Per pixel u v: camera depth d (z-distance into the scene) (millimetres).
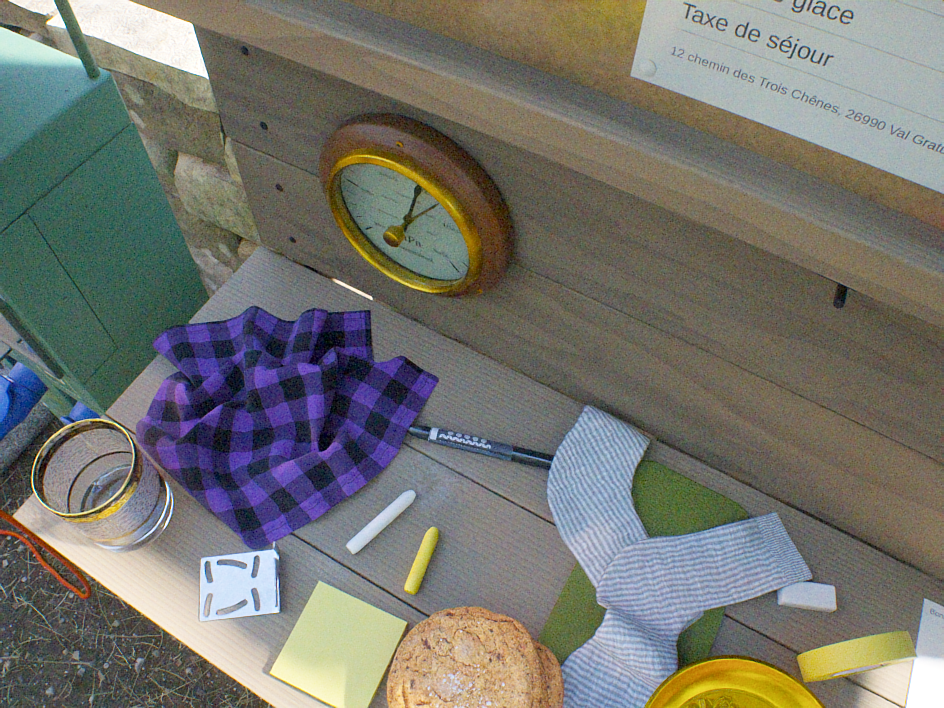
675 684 479
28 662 1332
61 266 681
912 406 436
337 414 624
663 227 436
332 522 578
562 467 589
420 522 579
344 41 382
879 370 429
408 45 377
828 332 429
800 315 431
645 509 585
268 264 717
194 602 540
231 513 561
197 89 884
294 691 508
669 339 514
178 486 590
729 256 426
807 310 425
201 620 531
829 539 577
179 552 561
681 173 335
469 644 487
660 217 431
